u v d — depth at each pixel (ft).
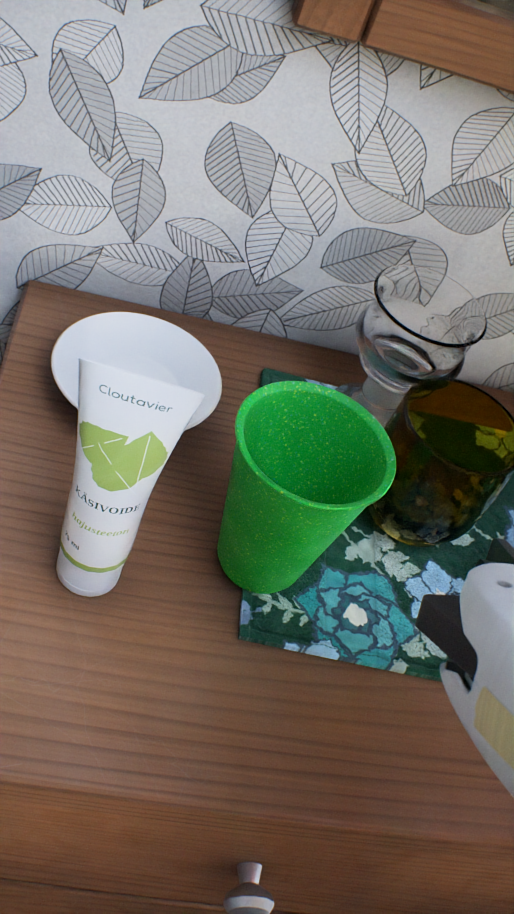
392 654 1.740
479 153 1.906
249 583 1.710
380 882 1.833
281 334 2.283
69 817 1.607
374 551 1.894
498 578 1.061
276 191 1.988
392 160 1.925
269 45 1.749
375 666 1.721
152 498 1.841
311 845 1.680
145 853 1.731
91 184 1.984
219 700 1.595
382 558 1.887
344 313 2.230
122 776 1.459
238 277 2.159
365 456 1.636
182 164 1.945
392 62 1.767
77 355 1.970
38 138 1.903
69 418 1.916
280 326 2.264
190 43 1.749
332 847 1.686
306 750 1.577
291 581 1.721
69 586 1.644
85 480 1.449
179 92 1.825
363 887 1.858
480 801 1.602
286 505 1.485
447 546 1.959
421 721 1.677
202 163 1.942
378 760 1.602
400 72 1.781
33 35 1.739
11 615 1.589
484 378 2.372
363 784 1.564
